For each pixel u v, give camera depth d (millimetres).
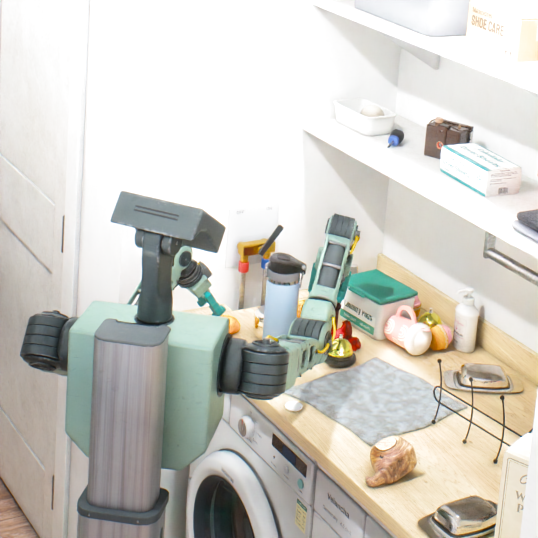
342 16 3344
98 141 3413
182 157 3355
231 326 3326
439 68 3512
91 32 3422
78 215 3533
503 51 2934
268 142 3487
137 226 2612
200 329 2641
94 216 3458
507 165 3080
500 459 2849
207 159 3396
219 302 3512
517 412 3062
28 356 2683
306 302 3055
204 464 3309
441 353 3331
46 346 2680
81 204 3533
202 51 3320
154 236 2609
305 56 3492
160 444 2553
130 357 2470
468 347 3339
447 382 3166
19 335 4041
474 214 2922
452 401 3077
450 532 2545
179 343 2573
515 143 3262
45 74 3750
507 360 3295
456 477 2763
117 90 3293
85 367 2602
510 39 2910
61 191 3662
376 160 3247
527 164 3227
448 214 3506
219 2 3317
